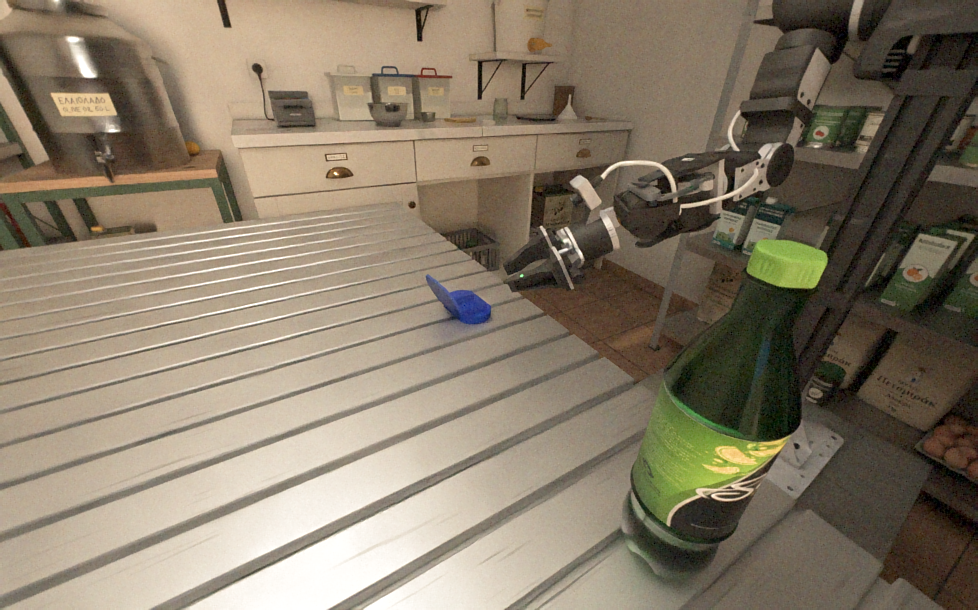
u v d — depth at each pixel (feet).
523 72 7.482
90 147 3.959
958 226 3.395
